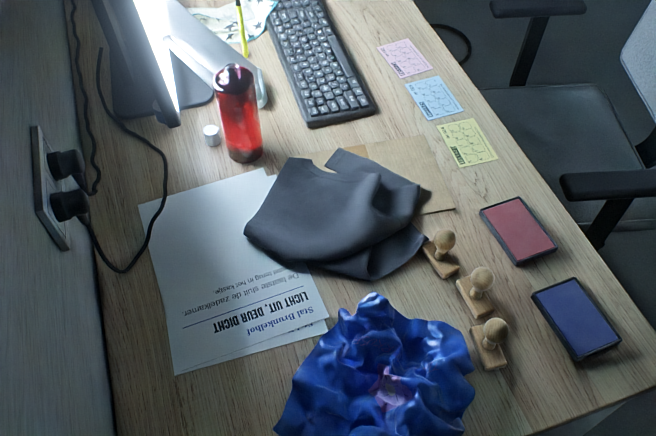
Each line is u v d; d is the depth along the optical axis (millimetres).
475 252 883
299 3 1230
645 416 1464
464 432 724
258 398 751
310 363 762
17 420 459
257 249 884
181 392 756
